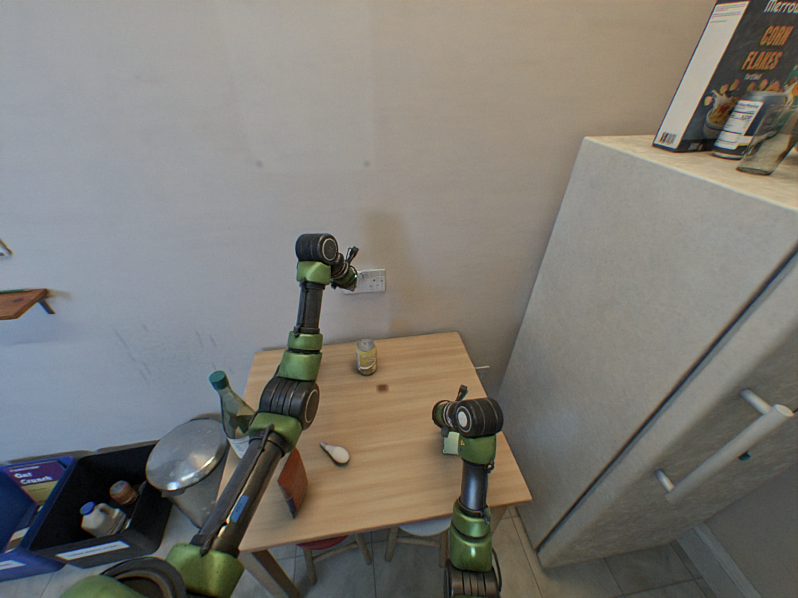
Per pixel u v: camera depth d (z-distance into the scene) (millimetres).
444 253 1043
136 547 1210
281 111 741
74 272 894
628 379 751
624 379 762
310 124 765
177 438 1210
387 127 795
